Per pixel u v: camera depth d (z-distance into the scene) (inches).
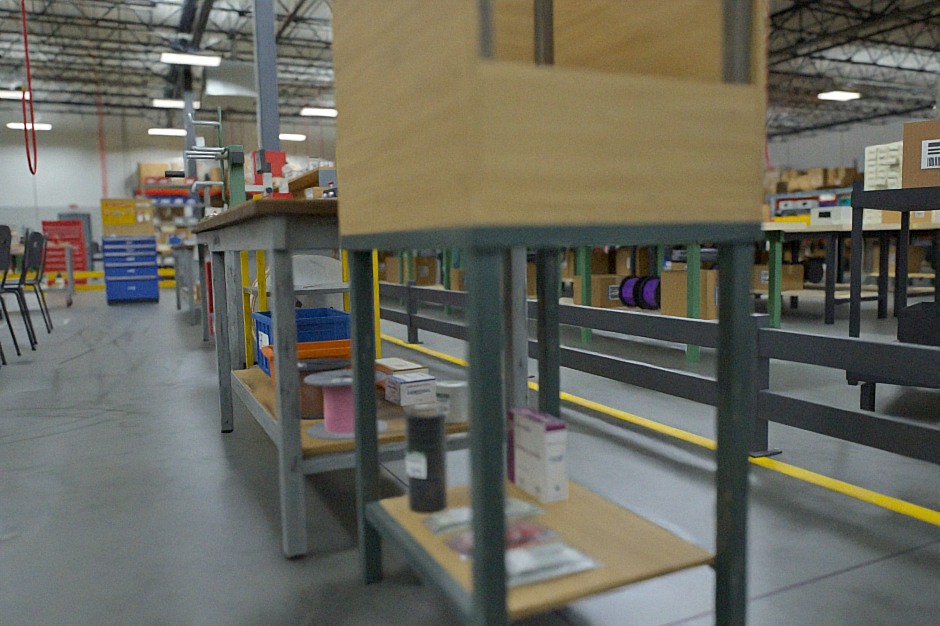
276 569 61.61
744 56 42.69
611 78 38.05
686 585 57.01
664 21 49.43
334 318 96.91
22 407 129.78
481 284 36.14
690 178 40.85
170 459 95.03
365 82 48.86
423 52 39.32
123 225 396.91
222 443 102.31
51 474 89.78
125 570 62.12
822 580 57.30
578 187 37.69
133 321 287.45
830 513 71.10
